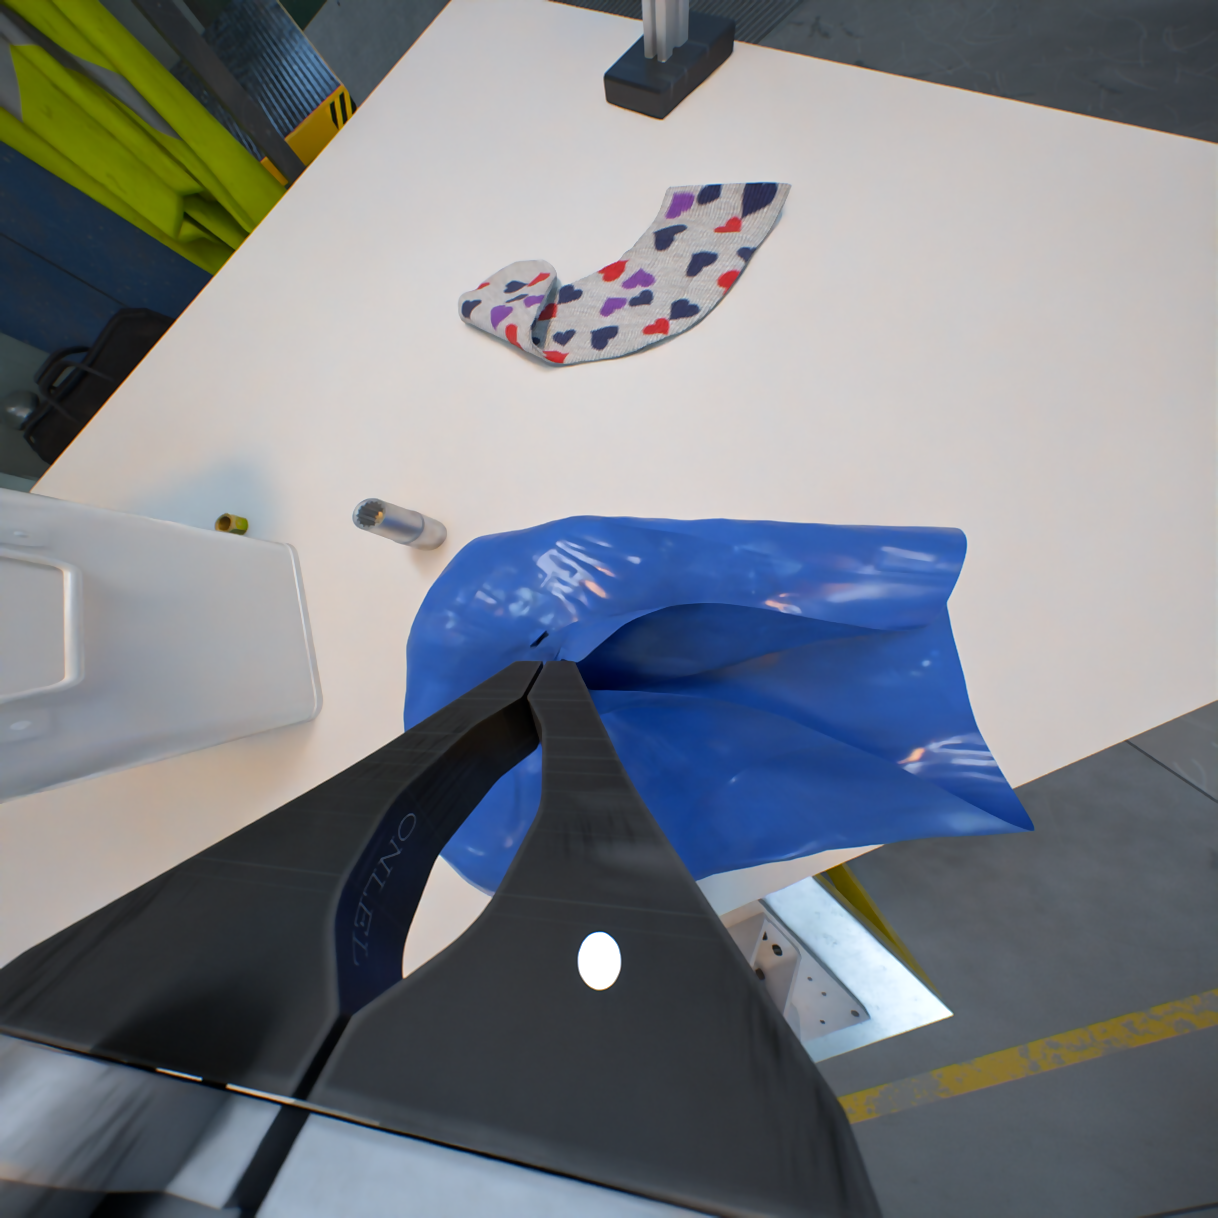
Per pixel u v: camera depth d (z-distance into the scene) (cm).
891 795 10.9
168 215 48.0
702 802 13.7
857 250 16.6
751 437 17.0
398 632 21.9
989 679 13.5
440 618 15.0
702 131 19.7
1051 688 12.9
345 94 58.0
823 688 14.9
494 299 21.1
